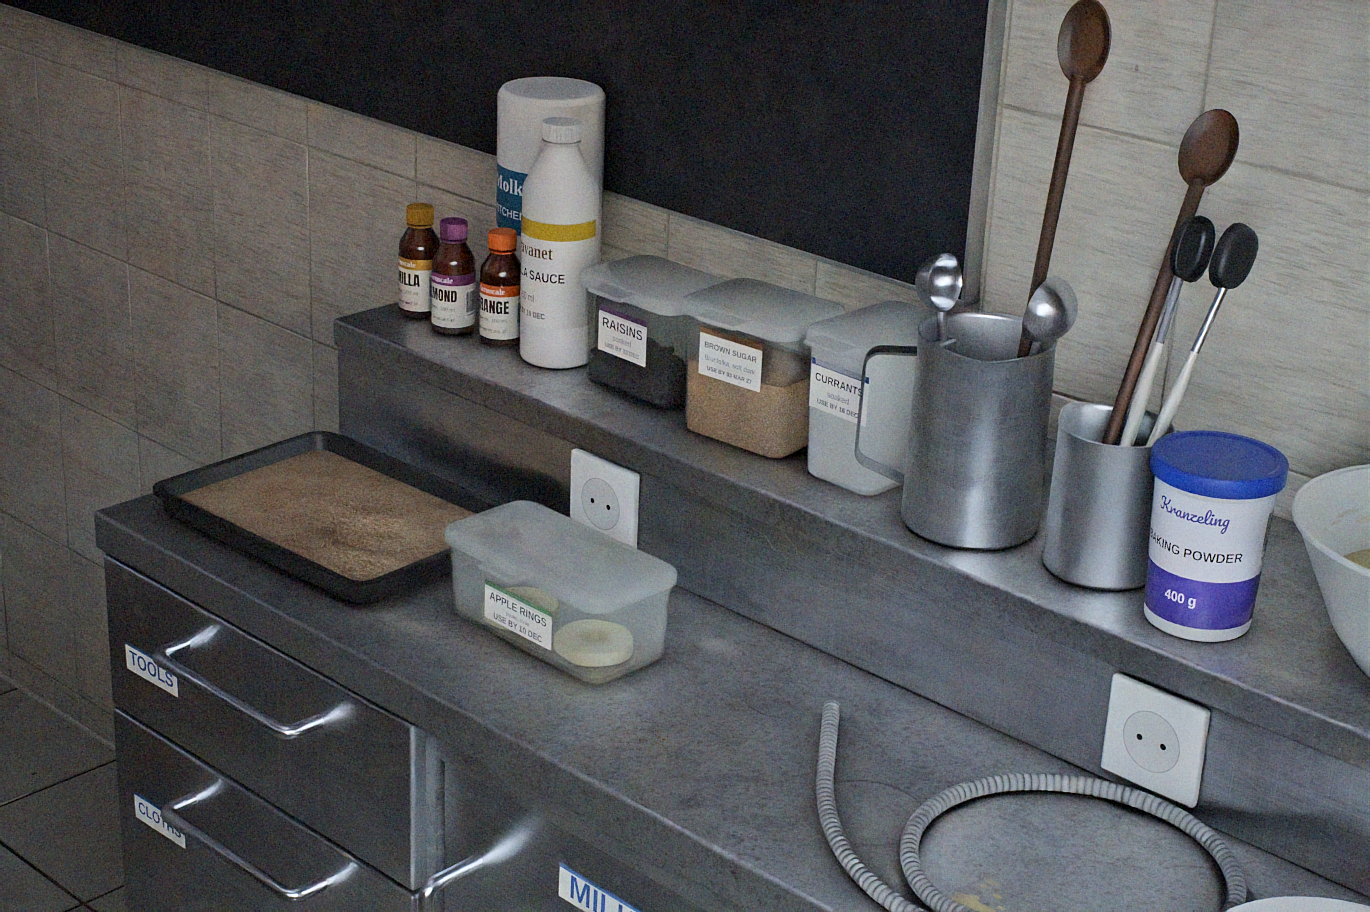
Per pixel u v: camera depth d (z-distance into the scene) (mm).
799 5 2157
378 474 2249
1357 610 1621
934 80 2069
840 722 1848
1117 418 1817
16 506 3533
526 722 1825
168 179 3010
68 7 3030
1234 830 1708
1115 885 1642
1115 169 1986
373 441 2335
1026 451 1834
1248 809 1694
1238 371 1952
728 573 2019
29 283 3331
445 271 2261
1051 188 1823
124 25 2949
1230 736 1688
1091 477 1765
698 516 2027
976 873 1648
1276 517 1950
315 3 2664
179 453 3169
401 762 1924
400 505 2180
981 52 2025
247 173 2883
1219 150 1834
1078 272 2040
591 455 2098
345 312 2815
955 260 1869
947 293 1881
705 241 2353
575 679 1896
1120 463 1754
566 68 2399
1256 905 1592
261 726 1984
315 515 2151
